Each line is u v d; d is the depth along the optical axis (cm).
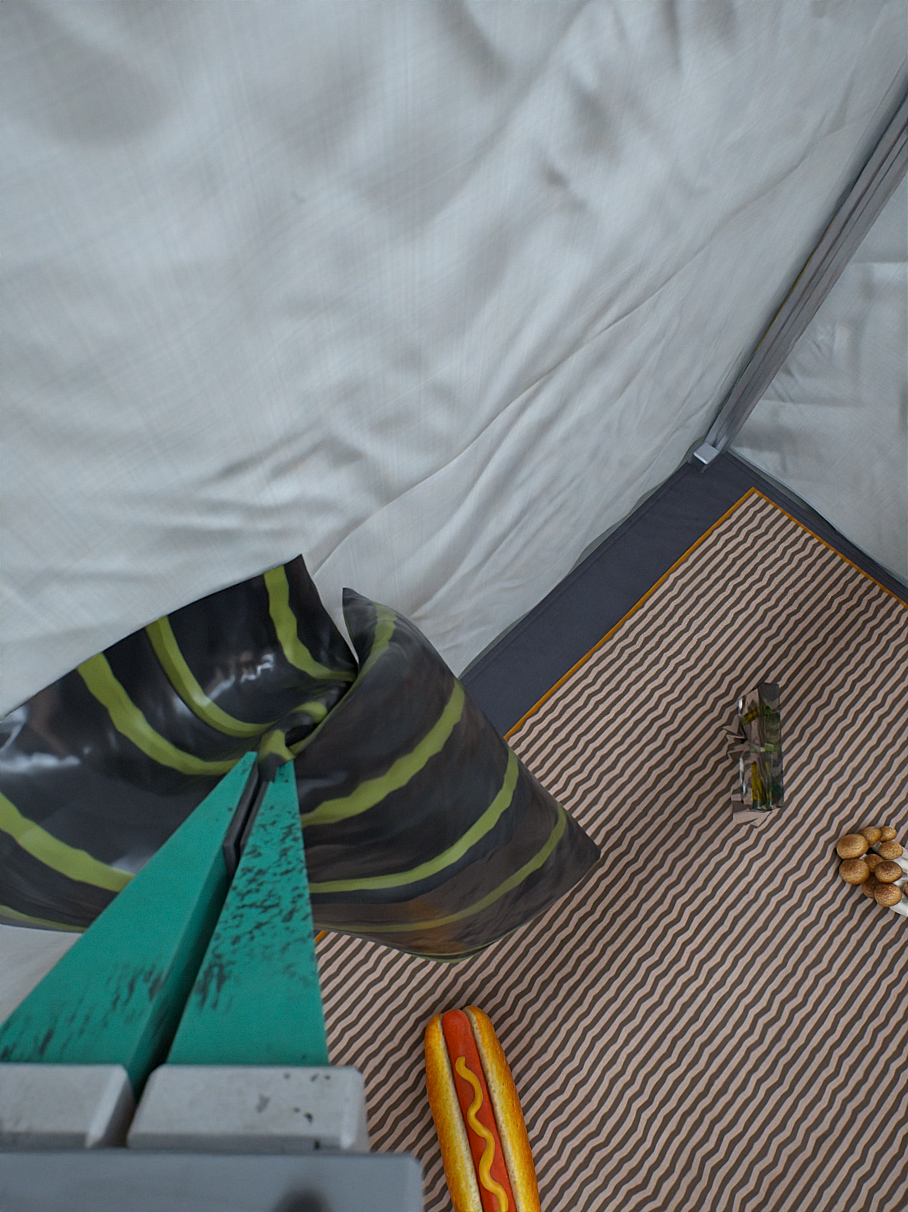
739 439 73.9
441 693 25.9
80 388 15.2
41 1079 11.2
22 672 20.1
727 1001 56.7
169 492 19.5
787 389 65.9
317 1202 8.7
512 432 35.2
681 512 72.7
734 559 70.9
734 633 68.0
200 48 12.4
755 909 59.2
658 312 37.7
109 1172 9.2
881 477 64.9
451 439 30.0
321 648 27.9
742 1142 53.3
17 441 15.1
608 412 43.0
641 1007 56.4
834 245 52.4
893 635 68.4
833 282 55.2
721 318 48.4
